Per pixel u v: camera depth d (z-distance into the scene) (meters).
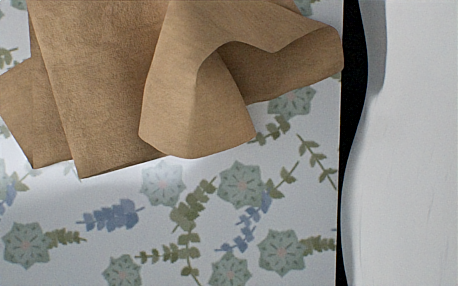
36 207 0.511
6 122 0.509
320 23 0.478
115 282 0.511
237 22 0.451
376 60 0.481
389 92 0.433
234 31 0.435
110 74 0.494
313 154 0.511
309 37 0.494
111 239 0.511
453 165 0.282
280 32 0.468
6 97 0.507
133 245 0.511
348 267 0.489
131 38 0.498
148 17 0.501
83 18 0.494
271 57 0.505
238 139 0.451
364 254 0.423
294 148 0.511
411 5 0.379
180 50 0.430
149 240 0.511
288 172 0.511
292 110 0.511
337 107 0.511
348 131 1.268
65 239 0.511
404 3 0.392
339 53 0.492
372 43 0.490
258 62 0.506
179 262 0.511
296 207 0.511
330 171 0.511
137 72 0.497
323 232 0.511
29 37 0.507
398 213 0.348
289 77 0.498
